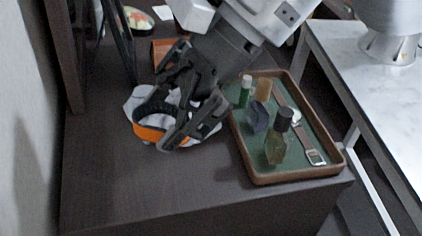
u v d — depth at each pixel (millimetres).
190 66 405
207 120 365
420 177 625
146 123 561
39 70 537
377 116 744
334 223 1430
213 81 373
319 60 971
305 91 2095
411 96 811
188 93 383
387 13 279
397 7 263
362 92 805
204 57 365
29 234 394
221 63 365
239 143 573
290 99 691
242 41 355
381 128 716
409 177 622
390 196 1562
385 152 681
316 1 345
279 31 347
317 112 1957
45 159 510
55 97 642
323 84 2168
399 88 831
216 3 402
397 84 843
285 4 329
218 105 356
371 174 1649
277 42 359
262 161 562
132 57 714
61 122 675
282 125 504
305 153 580
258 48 370
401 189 638
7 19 403
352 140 1447
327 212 639
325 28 1031
